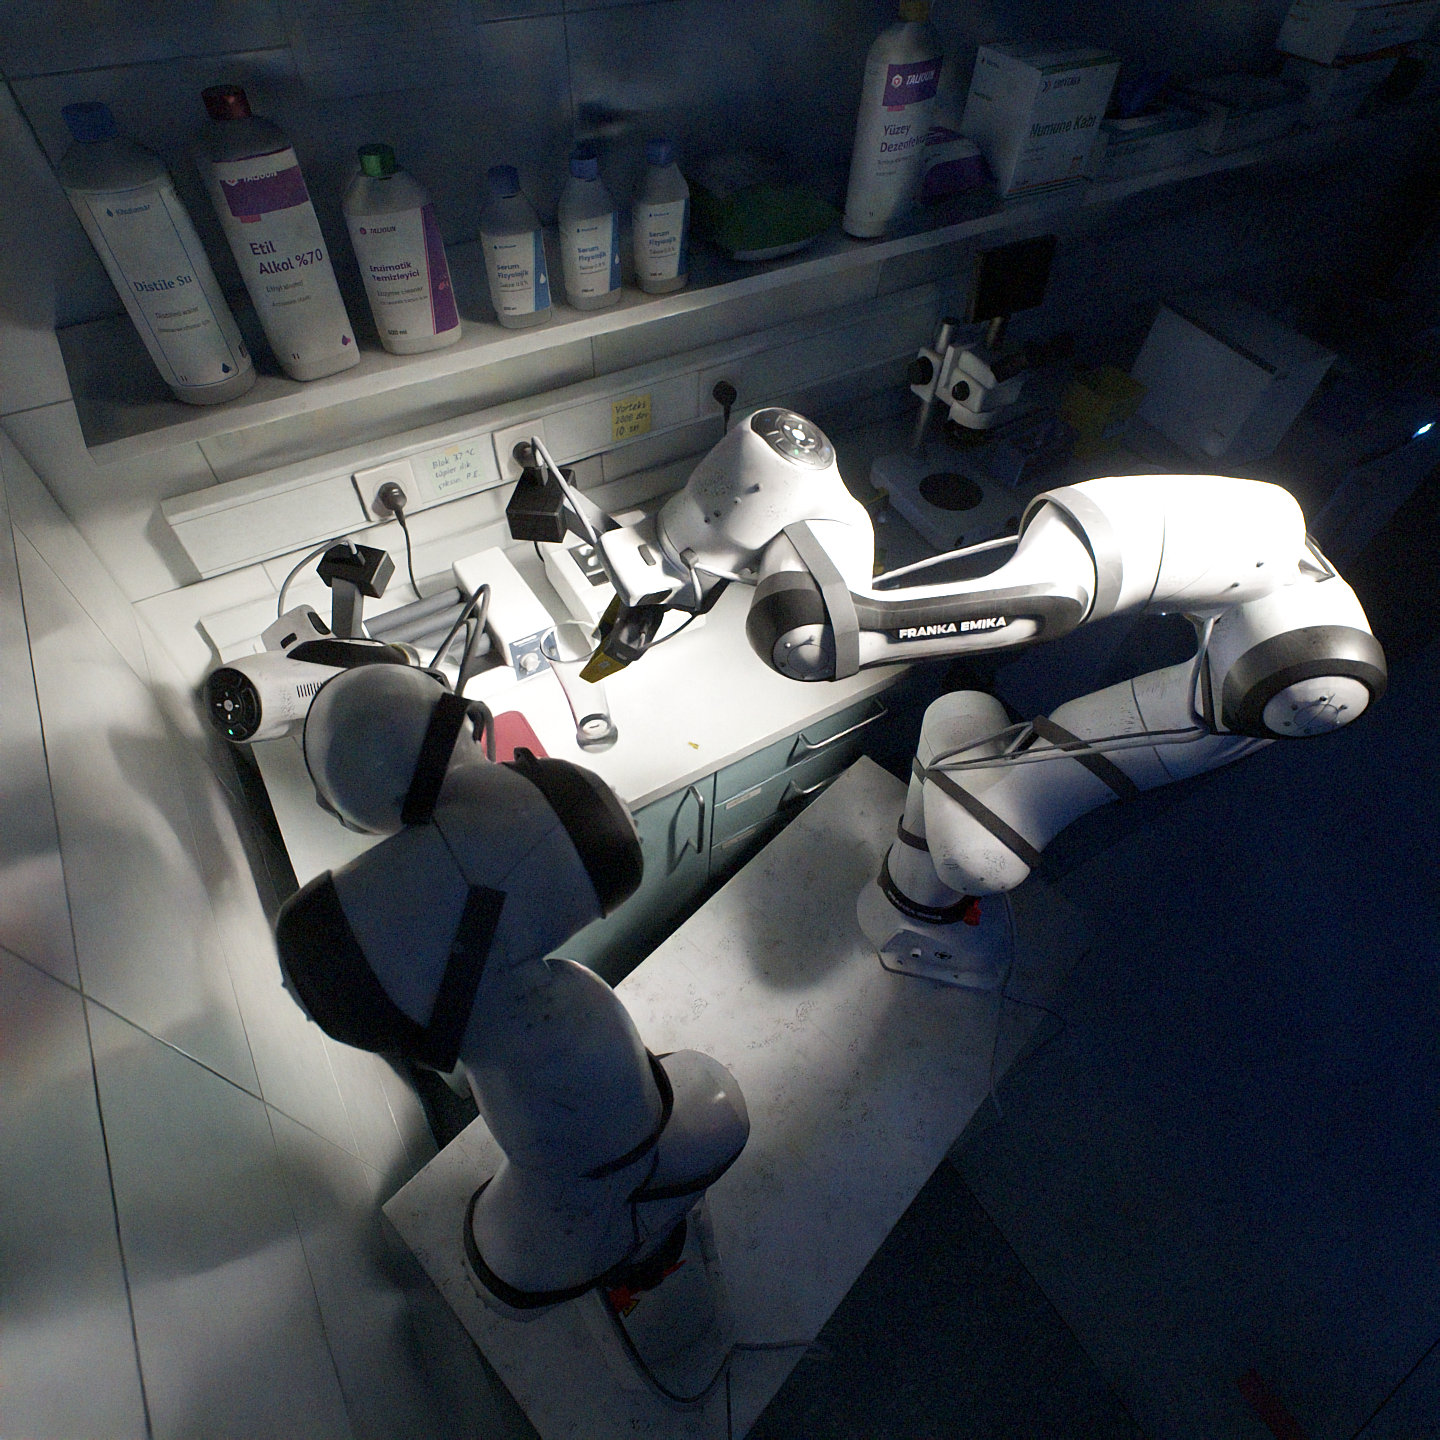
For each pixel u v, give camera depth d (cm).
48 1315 38.0
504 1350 86.4
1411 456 198.4
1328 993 192.5
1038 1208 164.1
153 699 107.3
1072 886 208.5
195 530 112.5
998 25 127.8
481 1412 102.8
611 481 150.4
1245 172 184.1
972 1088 103.6
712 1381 80.6
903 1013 109.2
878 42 97.1
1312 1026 187.7
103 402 83.9
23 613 76.3
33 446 99.9
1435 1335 152.6
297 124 91.7
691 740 121.5
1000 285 122.5
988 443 140.5
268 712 73.5
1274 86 137.5
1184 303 163.1
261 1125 75.0
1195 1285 156.7
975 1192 165.6
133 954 65.2
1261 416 157.4
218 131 70.5
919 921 106.7
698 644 133.7
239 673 72.9
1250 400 154.5
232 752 142.8
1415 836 219.7
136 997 62.1
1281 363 149.1
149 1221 49.8
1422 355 194.1
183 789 101.5
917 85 99.7
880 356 157.9
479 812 46.9
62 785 66.8
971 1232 161.3
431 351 91.4
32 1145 42.4
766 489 61.8
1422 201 234.1
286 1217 70.8
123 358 89.3
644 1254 73.1
